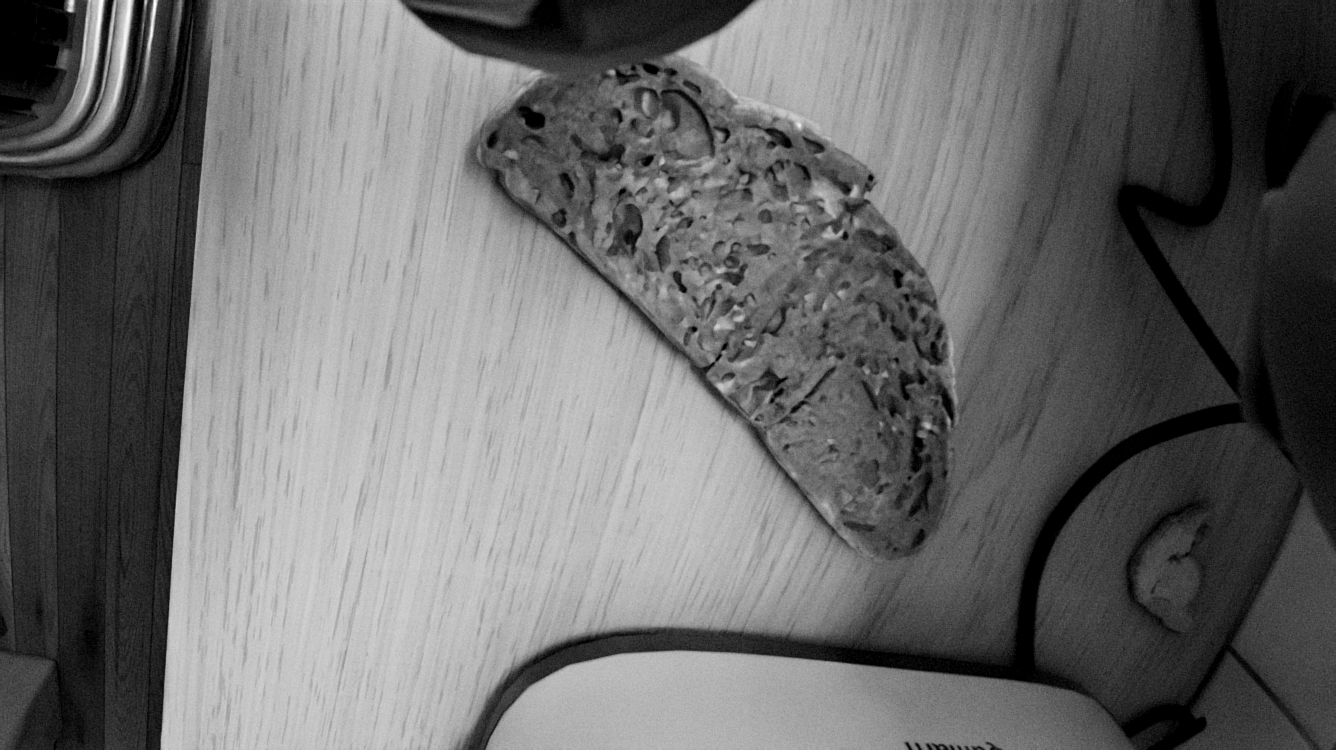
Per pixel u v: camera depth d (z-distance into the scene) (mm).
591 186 186
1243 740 192
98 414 1260
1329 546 155
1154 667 224
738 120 168
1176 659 220
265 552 267
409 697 286
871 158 177
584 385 224
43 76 772
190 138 1042
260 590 274
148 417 1249
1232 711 201
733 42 173
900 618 238
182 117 1030
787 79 174
